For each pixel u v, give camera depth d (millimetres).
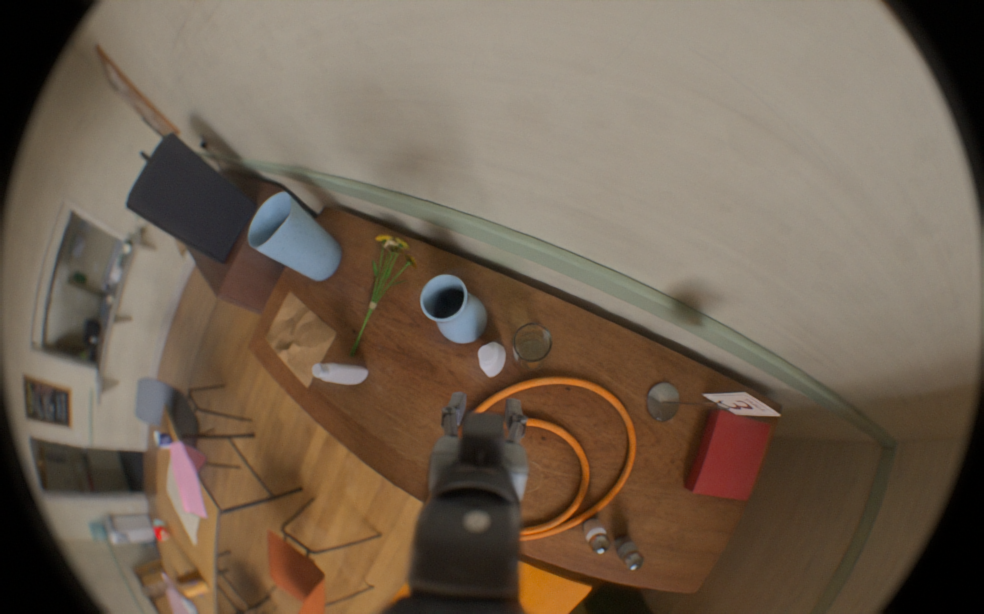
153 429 1511
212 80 260
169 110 464
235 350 1582
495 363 398
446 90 214
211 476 1287
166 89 302
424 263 582
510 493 108
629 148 189
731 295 267
